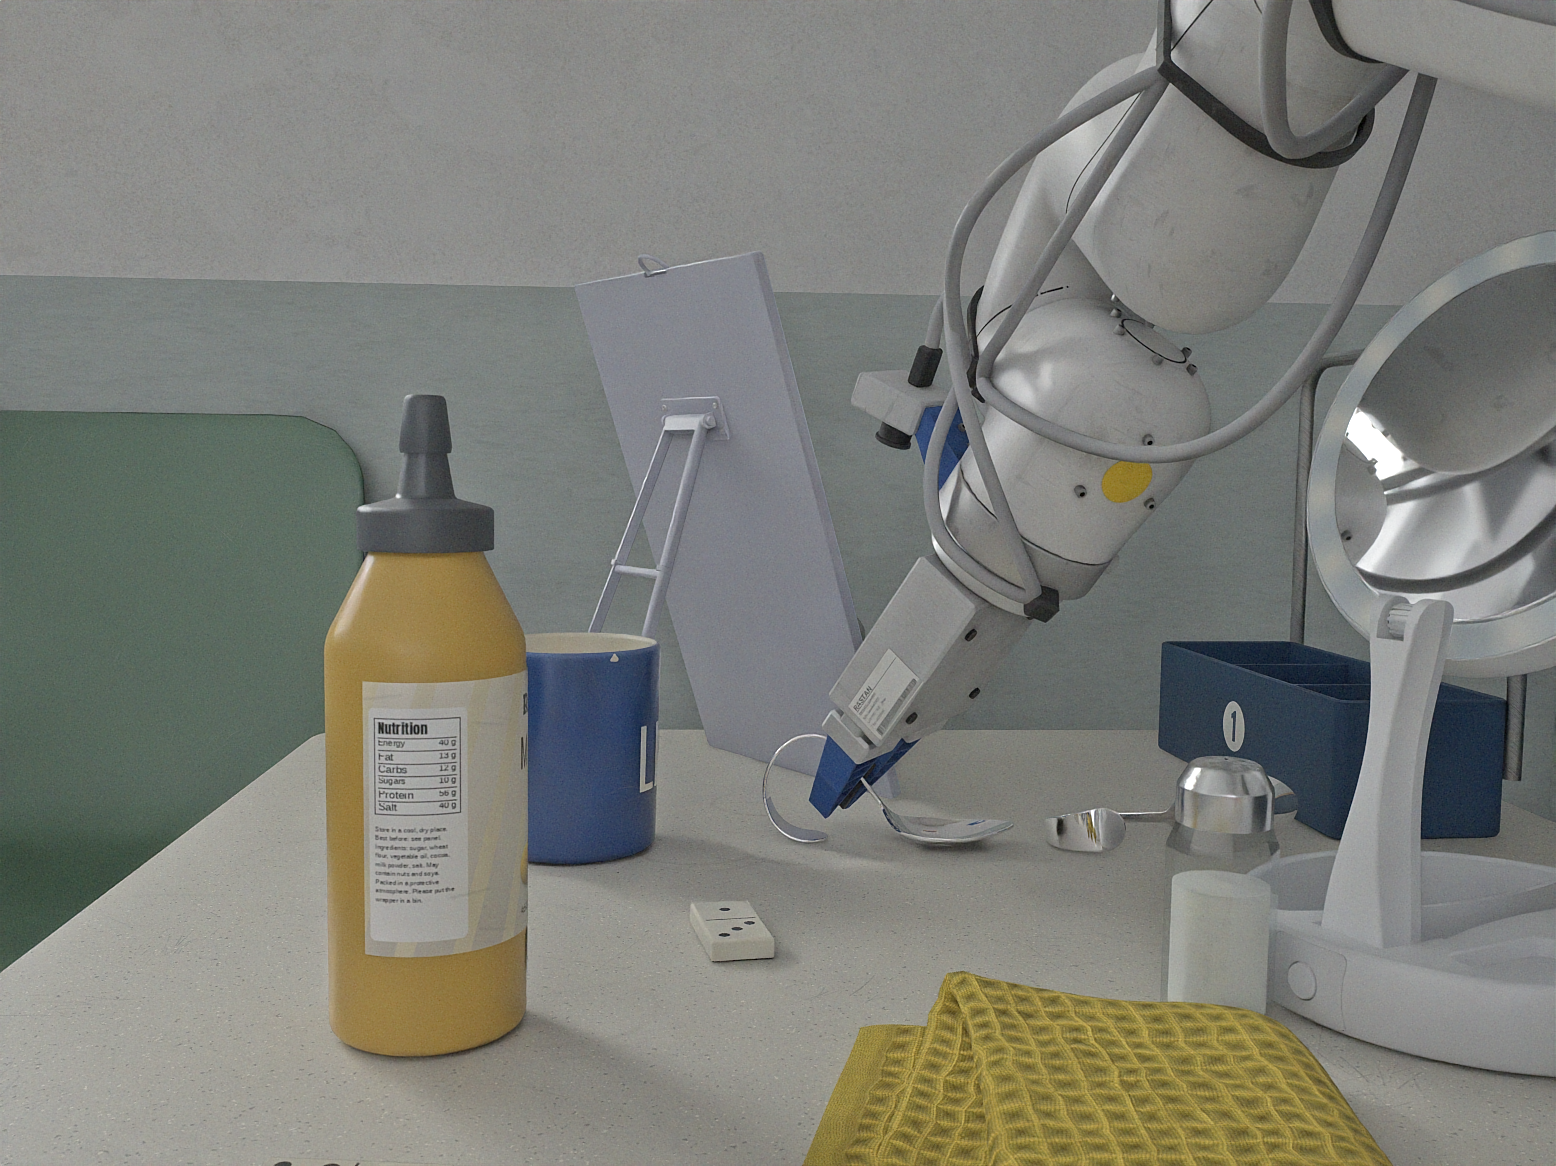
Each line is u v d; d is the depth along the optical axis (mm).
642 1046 458
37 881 1159
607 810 658
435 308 1351
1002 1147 344
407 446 450
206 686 1278
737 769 868
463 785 439
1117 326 571
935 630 620
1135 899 620
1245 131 486
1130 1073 385
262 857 665
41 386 1333
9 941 1005
